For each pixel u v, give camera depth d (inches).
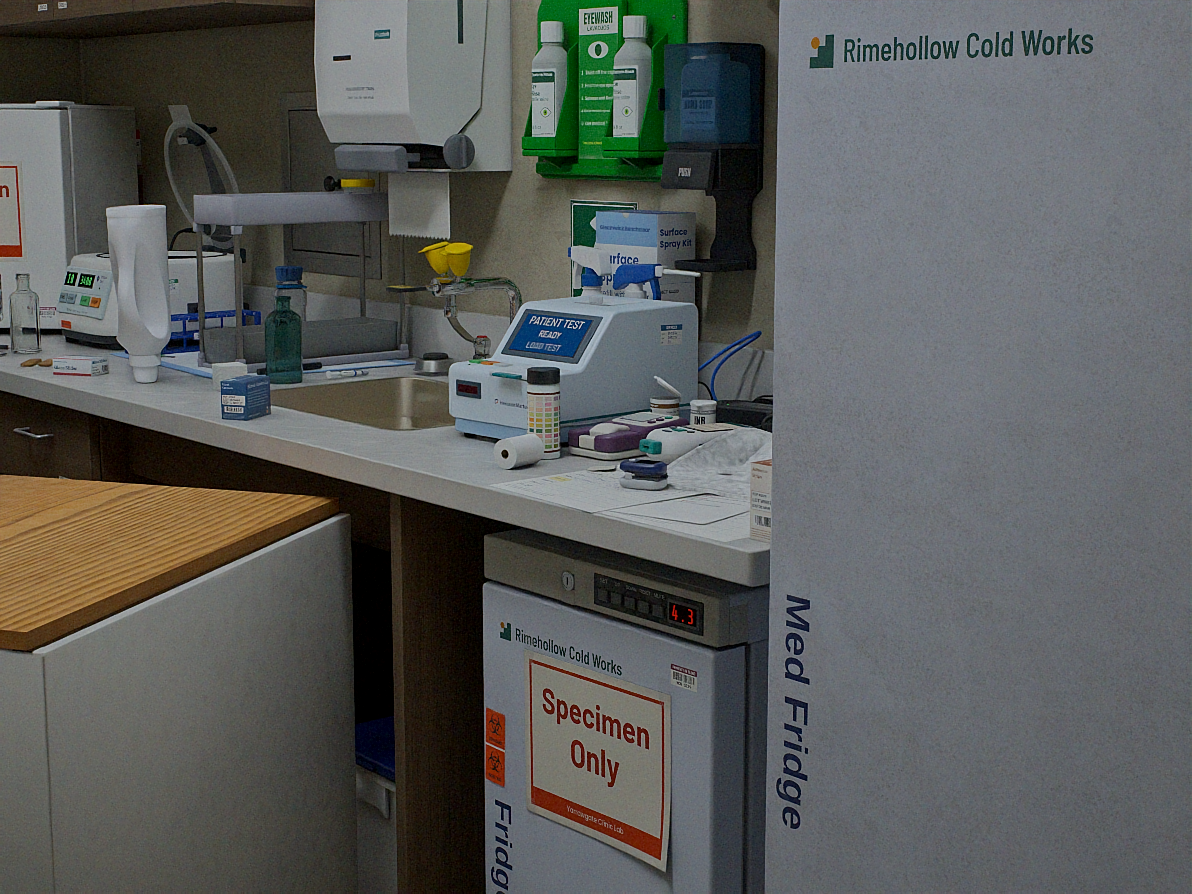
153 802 86.01
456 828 105.14
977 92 65.31
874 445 70.79
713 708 83.82
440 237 133.59
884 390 70.11
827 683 74.08
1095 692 64.26
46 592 83.57
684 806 85.99
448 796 104.46
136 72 175.64
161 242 127.08
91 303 148.58
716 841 85.04
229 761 92.84
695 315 108.42
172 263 148.88
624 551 83.97
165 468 126.58
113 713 82.30
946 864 70.33
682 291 118.21
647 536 82.64
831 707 74.05
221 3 131.96
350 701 106.32
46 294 157.92
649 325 105.91
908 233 68.38
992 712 67.83
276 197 133.09
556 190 129.83
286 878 99.69
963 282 66.69
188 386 127.37
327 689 103.30
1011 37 63.93
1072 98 62.34
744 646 84.58
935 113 66.82
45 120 155.36
